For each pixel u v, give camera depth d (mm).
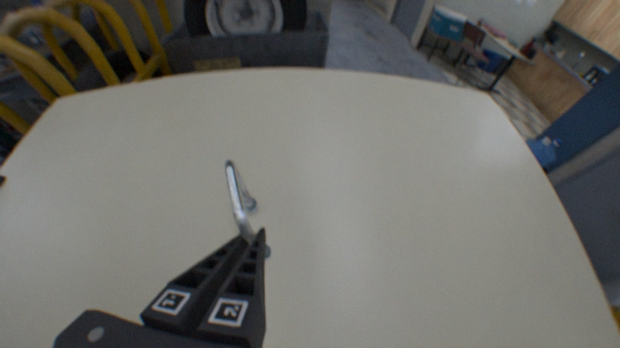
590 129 966
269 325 175
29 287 130
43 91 532
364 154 311
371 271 216
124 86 381
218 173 272
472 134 373
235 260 124
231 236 226
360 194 272
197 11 770
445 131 365
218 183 263
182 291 74
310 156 301
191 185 257
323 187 274
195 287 93
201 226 228
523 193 296
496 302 188
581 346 130
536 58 2314
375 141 329
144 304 164
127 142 287
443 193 283
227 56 919
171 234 216
